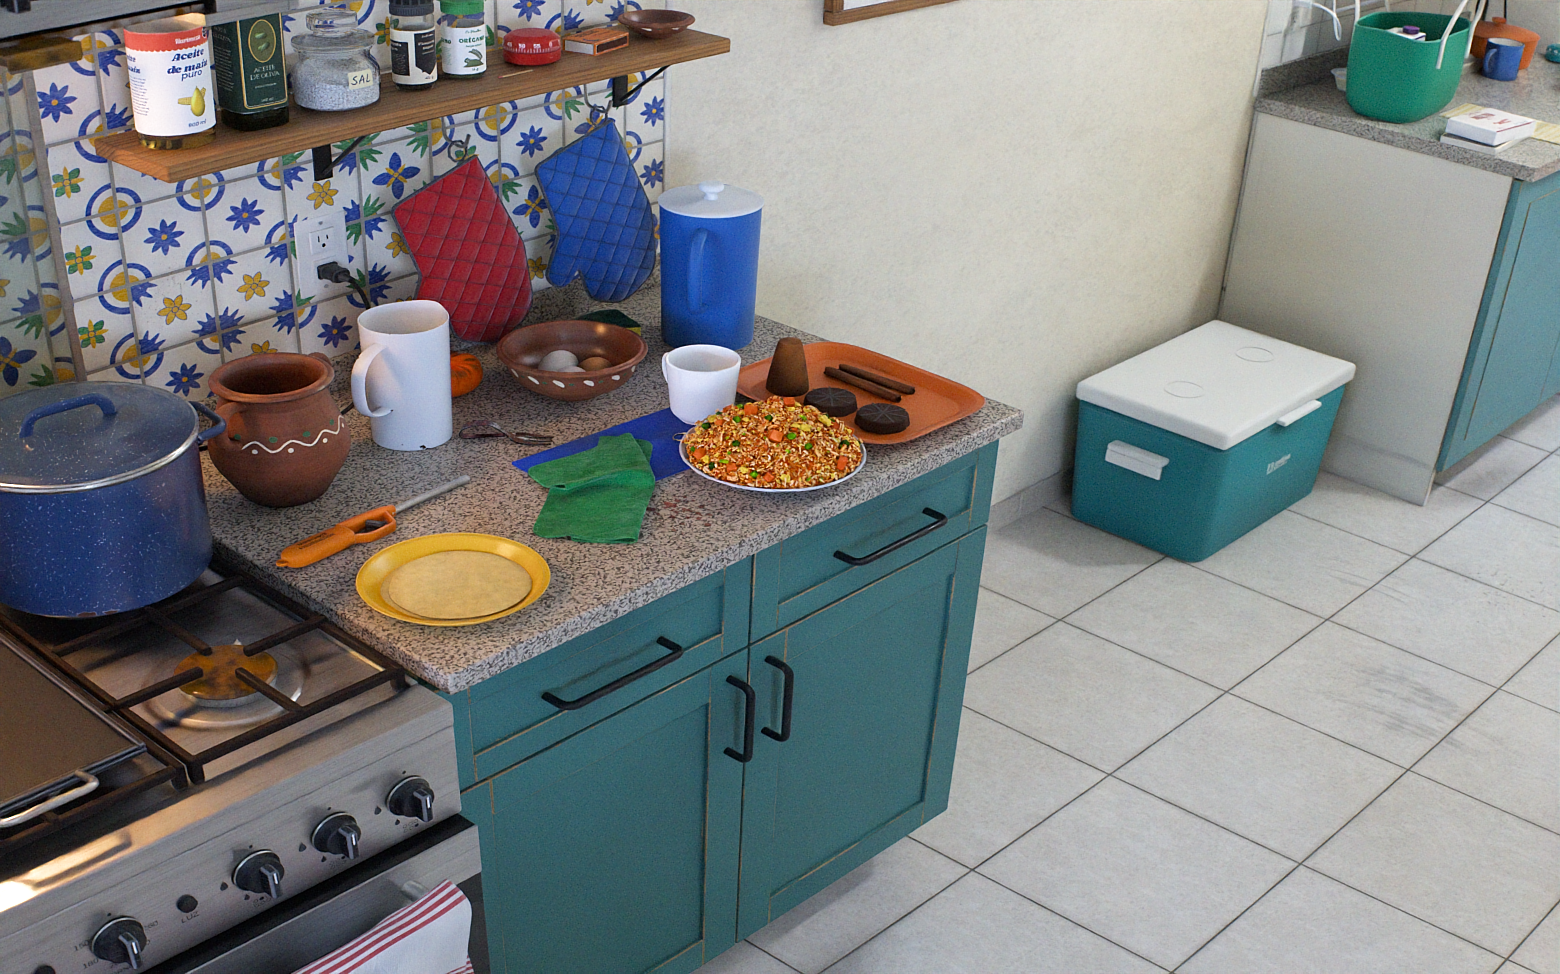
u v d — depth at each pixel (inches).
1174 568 141.61
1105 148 132.78
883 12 106.82
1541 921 105.38
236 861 63.83
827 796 97.23
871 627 92.49
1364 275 146.25
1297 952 103.02
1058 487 150.24
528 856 80.29
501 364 93.85
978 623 133.83
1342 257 146.89
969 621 99.18
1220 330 151.29
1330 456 155.97
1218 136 144.18
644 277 99.23
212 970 64.14
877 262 119.08
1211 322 152.77
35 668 66.72
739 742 88.03
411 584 74.11
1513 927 104.92
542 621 72.55
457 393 89.38
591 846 83.46
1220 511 140.14
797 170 109.17
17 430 69.70
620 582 75.35
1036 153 126.60
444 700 68.60
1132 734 122.02
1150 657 130.41
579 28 91.60
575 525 79.02
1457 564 143.35
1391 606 137.41
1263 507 146.45
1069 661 129.70
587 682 77.68
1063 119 127.12
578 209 93.03
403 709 67.96
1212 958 102.54
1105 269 140.56
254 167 81.53
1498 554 144.97
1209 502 138.56
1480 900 107.15
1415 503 152.19
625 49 88.89
